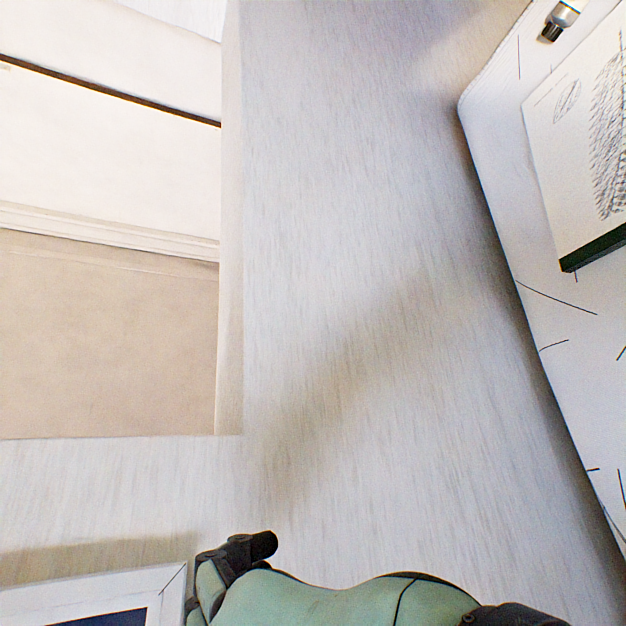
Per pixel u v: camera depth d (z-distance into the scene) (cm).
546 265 47.3
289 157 57.8
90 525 31.8
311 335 45.8
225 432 45.7
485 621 13.4
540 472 48.0
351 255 53.5
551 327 45.7
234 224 54.9
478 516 42.9
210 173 123.8
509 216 52.8
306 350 44.7
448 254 60.2
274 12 72.2
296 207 54.0
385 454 42.4
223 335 54.0
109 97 104.0
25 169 119.6
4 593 27.3
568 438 51.8
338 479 39.5
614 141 41.5
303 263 50.1
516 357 55.2
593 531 46.9
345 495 39.1
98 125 109.7
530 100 51.2
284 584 17.8
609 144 41.9
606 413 40.2
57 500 31.9
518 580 41.4
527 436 49.8
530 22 54.5
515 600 40.4
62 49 98.1
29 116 107.3
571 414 43.1
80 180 123.4
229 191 61.6
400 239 58.1
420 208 62.8
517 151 53.3
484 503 43.8
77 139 112.7
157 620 29.3
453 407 48.0
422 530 40.2
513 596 40.5
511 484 46.0
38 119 108.0
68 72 102.0
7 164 118.1
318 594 17.1
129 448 34.8
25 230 135.7
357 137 65.3
